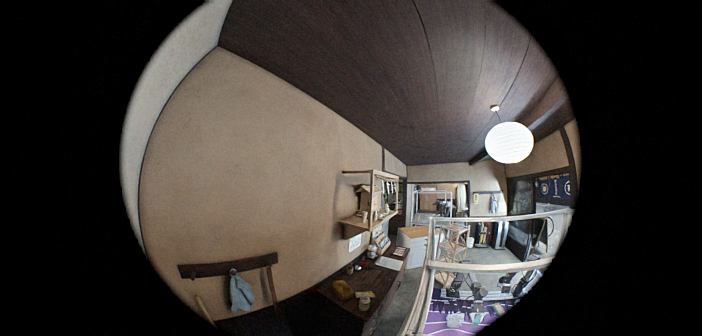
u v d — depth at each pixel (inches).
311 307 20.08
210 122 13.29
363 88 28.74
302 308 17.92
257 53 15.71
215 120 13.98
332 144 38.90
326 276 28.58
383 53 17.73
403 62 19.17
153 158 5.56
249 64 17.34
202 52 7.82
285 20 10.09
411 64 19.27
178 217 7.68
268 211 20.80
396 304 32.00
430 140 59.65
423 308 4.47
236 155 17.23
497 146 20.72
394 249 51.51
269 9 7.25
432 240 18.31
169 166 7.81
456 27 8.33
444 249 81.04
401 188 279.52
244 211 17.03
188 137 10.40
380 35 13.84
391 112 38.94
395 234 131.98
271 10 7.54
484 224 74.00
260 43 13.56
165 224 5.51
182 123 9.33
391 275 31.74
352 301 19.91
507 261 32.03
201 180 11.97
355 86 28.17
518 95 14.90
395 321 21.18
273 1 6.01
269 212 20.92
